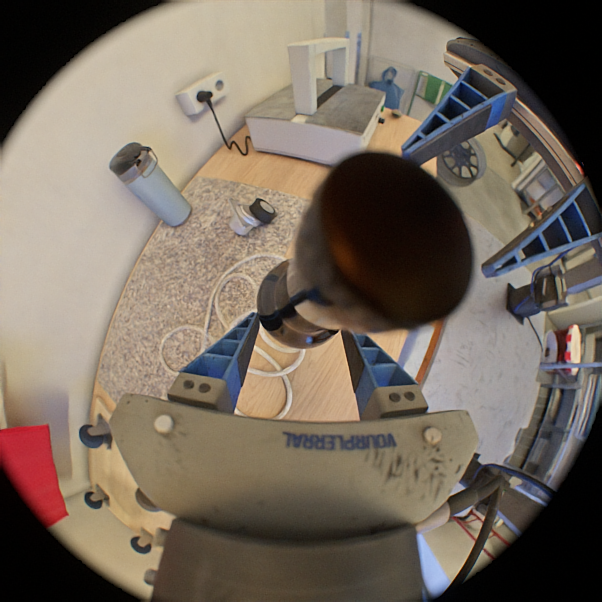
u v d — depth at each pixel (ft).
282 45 1.109
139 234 1.447
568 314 2.101
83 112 0.363
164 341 1.300
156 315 1.371
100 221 1.009
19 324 0.508
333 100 1.135
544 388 2.658
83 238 0.922
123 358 1.337
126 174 0.792
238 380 0.292
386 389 0.221
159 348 1.317
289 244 1.363
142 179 0.898
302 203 1.423
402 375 0.253
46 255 0.653
